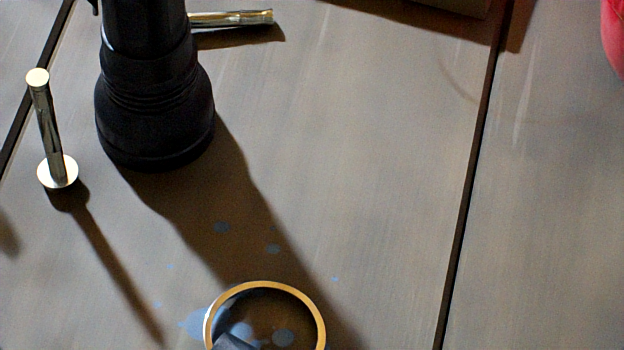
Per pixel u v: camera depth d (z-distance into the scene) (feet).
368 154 1.481
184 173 1.463
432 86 1.532
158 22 1.308
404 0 1.597
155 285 1.391
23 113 1.505
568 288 1.400
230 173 1.464
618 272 1.412
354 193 1.455
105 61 1.384
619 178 1.473
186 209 1.439
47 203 1.439
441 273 1.406
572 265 1.415
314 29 1.571
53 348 1.351
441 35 1.571
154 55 1.342
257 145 1.484
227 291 1.370
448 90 1.530
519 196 1.458
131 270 1.399
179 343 1.357
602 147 1.494
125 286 1.389
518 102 1.523
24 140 1.480
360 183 1.462
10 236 1.417
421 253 1.418
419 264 1.411
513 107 1.519
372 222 1.436
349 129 1.498
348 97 1.521
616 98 1.529
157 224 1.429
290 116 1.506
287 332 1.364
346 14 1.584
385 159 1.479
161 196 1.447
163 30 1.320
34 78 1.315
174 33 1.336
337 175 1.466
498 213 1.446
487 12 1.590
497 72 1.549
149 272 1.398
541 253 1.422
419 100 1.521
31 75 1.316
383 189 1.458
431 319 1.378
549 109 1.519
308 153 1.480
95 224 1.427
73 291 1.385
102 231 1.423
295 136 1.492
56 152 1.400
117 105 1.408
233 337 1.325
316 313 1.367
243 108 1.510
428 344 1.363
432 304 1.387
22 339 1.355
